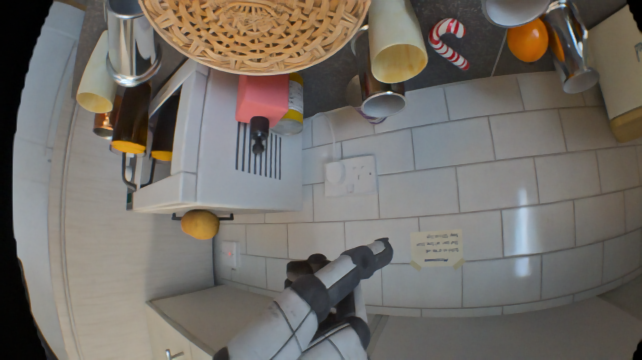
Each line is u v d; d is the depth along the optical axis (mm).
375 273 523
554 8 199
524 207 389
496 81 435
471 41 340
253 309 547
